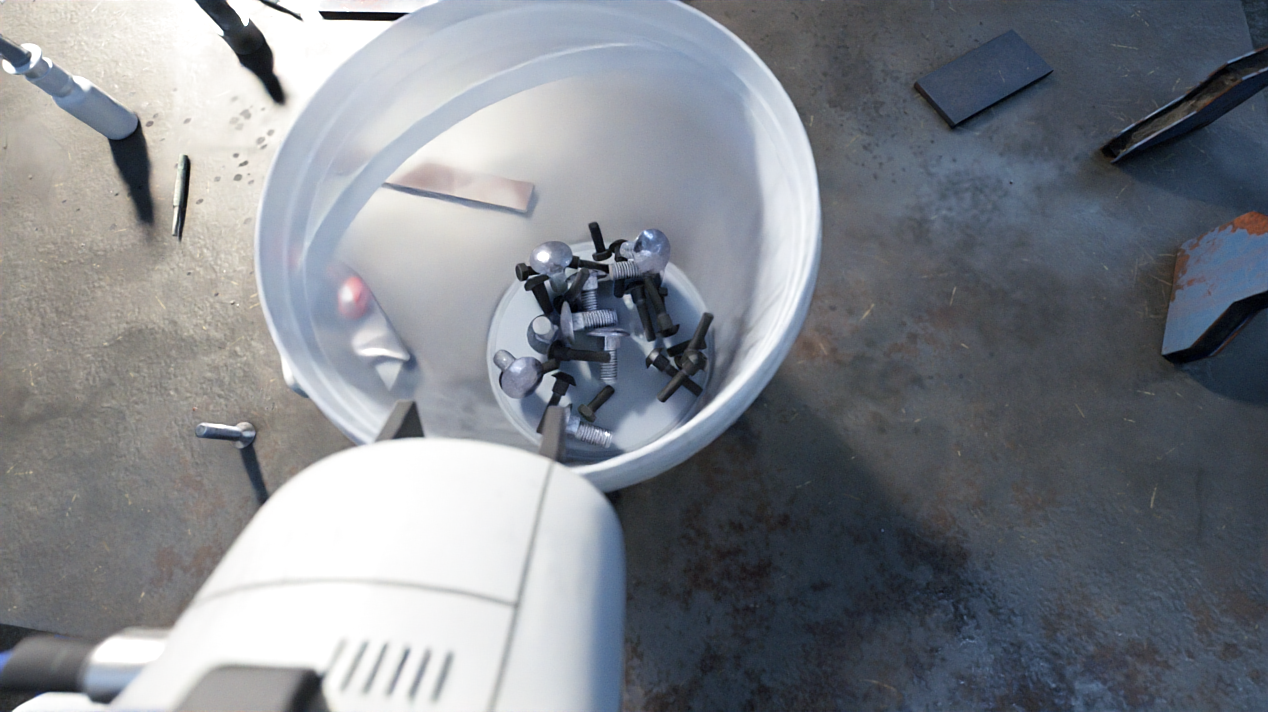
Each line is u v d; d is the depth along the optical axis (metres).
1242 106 0.411
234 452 0.366
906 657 0.314
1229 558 0.322
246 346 0.388
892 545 0.332
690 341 0.357
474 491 0.090
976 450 0.346
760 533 0.337
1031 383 0.357
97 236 0.420
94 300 0.404
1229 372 0.354
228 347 0.388
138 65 0.468
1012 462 0.343
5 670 0.083
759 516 0.340
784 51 0.444
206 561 0.346
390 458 0.095
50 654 0.085
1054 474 0.340
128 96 0.459
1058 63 0.429
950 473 0.343
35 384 0.386
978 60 0.425
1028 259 0.382
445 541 0.082
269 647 0.067
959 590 0.323
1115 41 0.433
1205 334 0.333
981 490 0.339
